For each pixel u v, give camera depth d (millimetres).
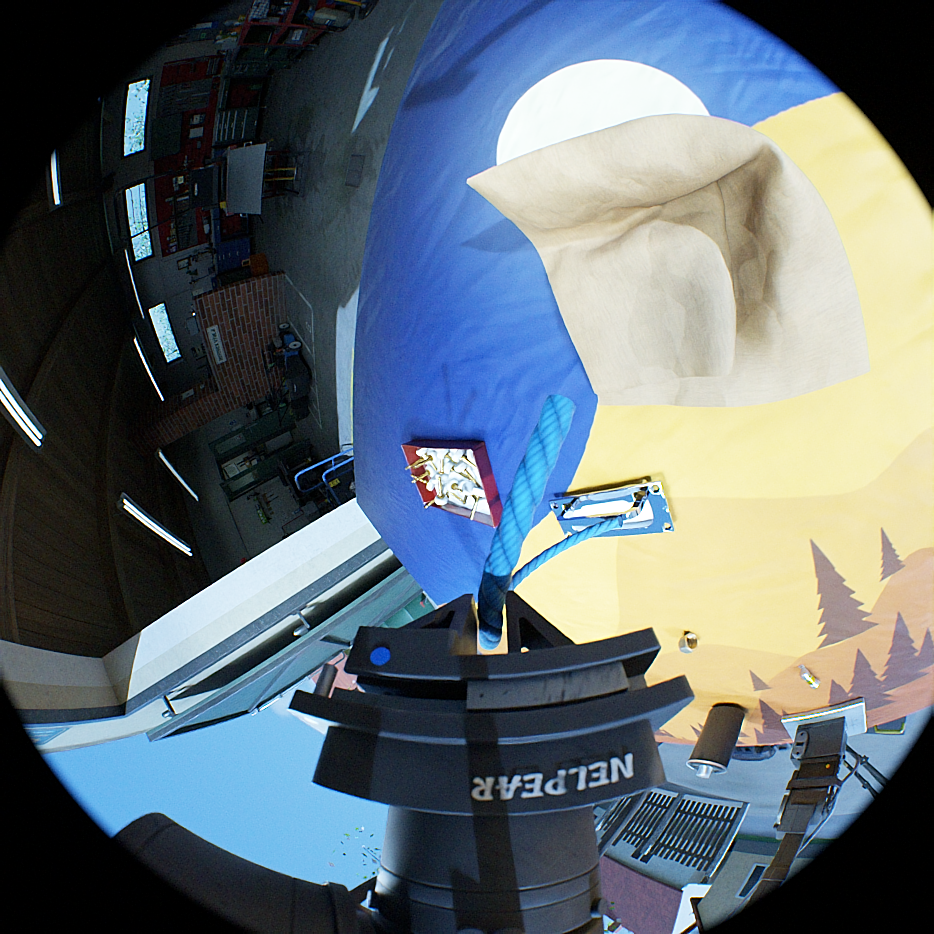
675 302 156
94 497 1106
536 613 101
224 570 3592
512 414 353
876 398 62
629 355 210
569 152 103
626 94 77
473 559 614
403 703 58
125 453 1979
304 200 1680
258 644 985
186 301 3469
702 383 181
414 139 219
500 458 406
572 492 340
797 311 86
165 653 572
